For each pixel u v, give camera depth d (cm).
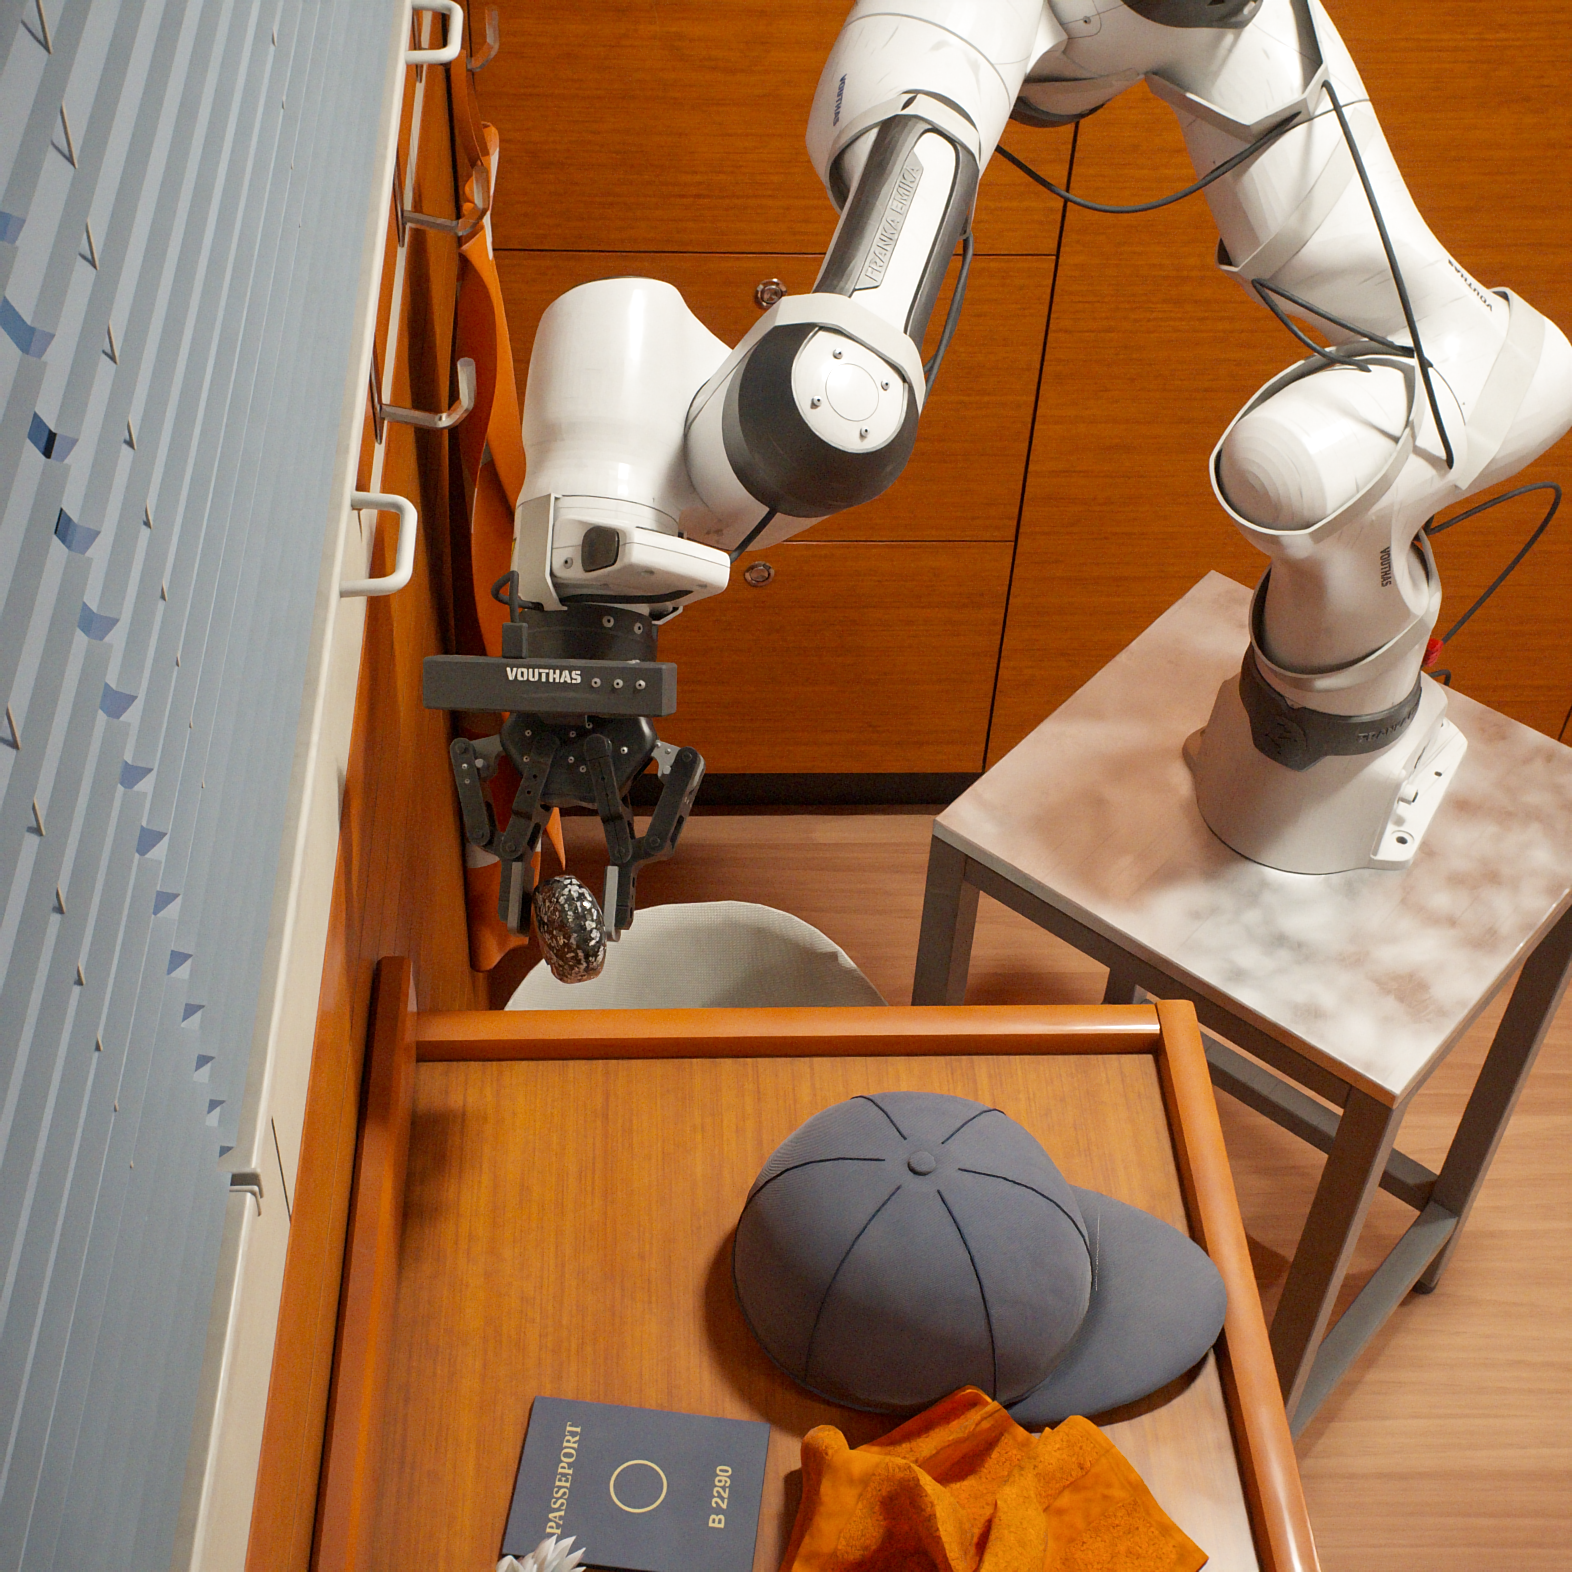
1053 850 168.6
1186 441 222.2
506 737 123.9
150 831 66.3
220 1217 73.5
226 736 75.0
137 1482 62.3
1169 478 225.3
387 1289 123.8
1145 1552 119.3
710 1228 132.2
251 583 80.3
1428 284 145.0
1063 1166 136.1
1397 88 197.5
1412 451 142.5
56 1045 53.3
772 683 242.0
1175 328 213.1
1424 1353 216.6
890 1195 121.0
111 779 59.2
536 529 122.6
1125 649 184.2
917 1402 122.7
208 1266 72.2
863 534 228.4
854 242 122.8
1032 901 168.3
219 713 75.6
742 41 191.5
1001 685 243.7
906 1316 119.6
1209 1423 125.0
